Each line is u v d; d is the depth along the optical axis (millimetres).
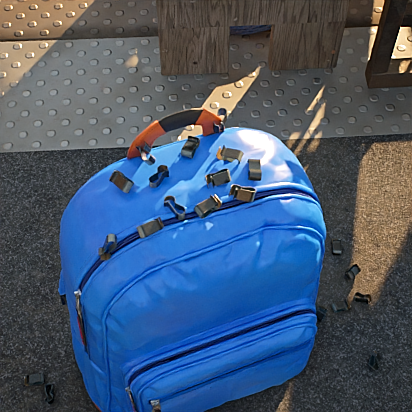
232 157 834
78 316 873
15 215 1326
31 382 1151
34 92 1480
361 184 1362
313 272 900
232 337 936
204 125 849
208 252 805
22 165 1385
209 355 925
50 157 1395
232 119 1444
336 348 1192
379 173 1376
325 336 1203
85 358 1021
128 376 923
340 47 1547
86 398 1148
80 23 1583
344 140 1417
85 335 935
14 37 1560
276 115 1449
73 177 1370
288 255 841
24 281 1256
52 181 1365
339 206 1337
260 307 925
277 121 1441
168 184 823
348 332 1206
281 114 1451
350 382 1162
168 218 802
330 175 1373
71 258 849
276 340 945
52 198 1345
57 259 1278
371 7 1609
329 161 1390
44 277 1259
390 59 1429
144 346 897
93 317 858
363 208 1334
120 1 1620
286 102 1467
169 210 807
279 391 1154
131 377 925
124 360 921
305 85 1491
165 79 1499
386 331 1208
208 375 936
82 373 1108
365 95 1477
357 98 1472
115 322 842
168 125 829
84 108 1458
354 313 1224
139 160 845
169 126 831
